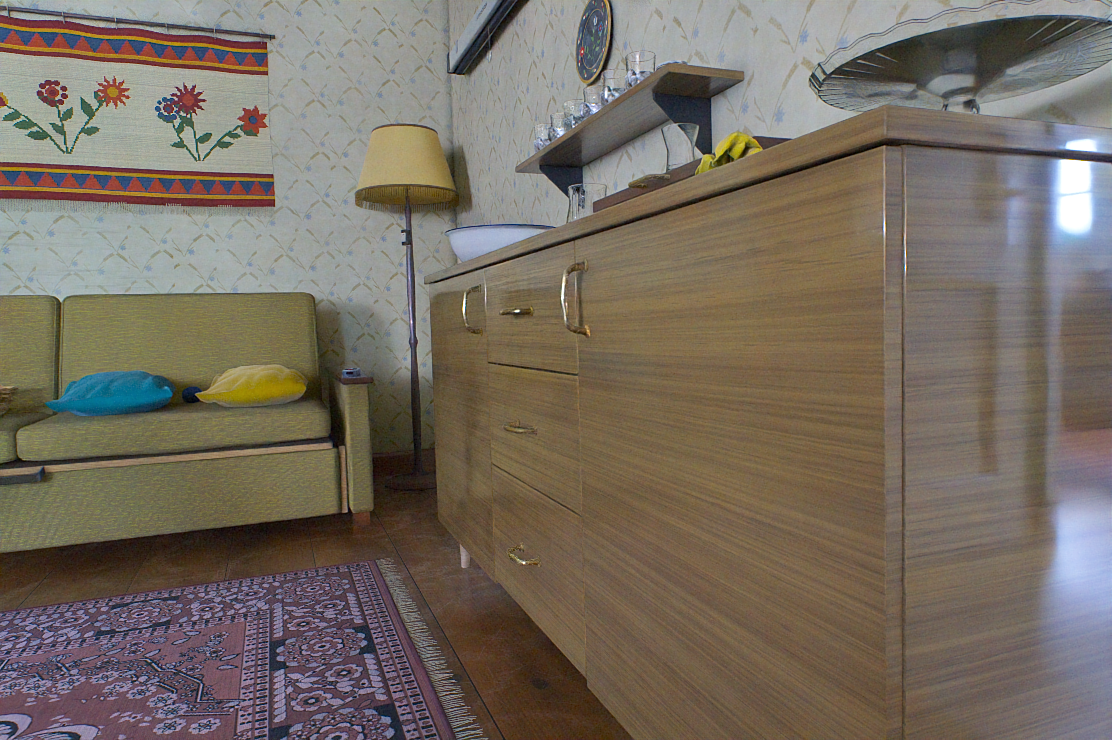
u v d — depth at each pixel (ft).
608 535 3.398
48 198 9.891
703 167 2.665
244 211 10.781
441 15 11.709
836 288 1.953
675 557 2.826
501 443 4.953
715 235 2.469
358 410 8.415
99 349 8.924
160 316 9.242
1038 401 2.010
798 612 2.162
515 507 4.727
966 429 1.915
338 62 11.175
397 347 11.689
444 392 6.546
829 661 2.048
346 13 11.185
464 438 5.928
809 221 2.038
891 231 1.799
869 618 1.900
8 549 7.312
